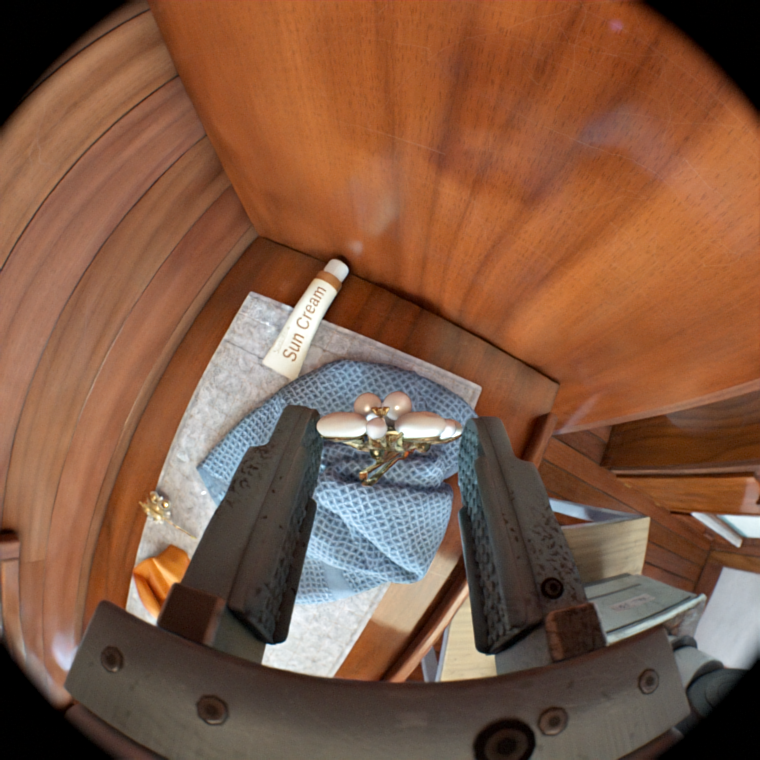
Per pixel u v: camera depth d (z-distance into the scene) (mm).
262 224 388
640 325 201
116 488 337
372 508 271
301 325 359
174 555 305
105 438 304
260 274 408
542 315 277
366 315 392
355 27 94
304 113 177
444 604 298
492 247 235
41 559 194
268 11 84
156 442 354
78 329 213
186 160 233
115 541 318
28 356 158
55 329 183
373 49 108
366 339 381
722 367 159
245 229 396
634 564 407
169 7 64
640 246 143
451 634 394
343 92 148
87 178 141
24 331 146
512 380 374
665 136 73
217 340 386
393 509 275
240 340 381
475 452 90
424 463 290
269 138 216
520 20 62
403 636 303
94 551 313
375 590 315
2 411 136
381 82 132
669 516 1107
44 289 154
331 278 361
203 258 352
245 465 73
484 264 260
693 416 710
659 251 135
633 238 142
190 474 342
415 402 324
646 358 227
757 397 433
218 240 359
